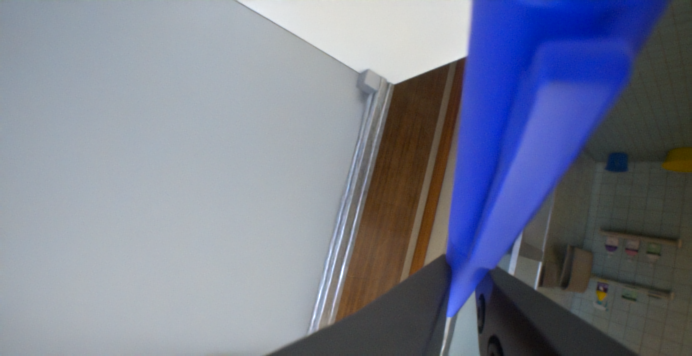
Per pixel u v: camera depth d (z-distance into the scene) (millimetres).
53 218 266
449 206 1008
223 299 364
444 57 357
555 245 1862
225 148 354
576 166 1995
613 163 1979
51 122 260
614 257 1998
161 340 327
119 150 294
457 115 1086
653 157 1883
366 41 367
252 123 370
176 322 335
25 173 251
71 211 274
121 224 299
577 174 2017
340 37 373
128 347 308
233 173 362
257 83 370
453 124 1074
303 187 417
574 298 2142
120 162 295
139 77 298
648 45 1020
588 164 2150
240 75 357
